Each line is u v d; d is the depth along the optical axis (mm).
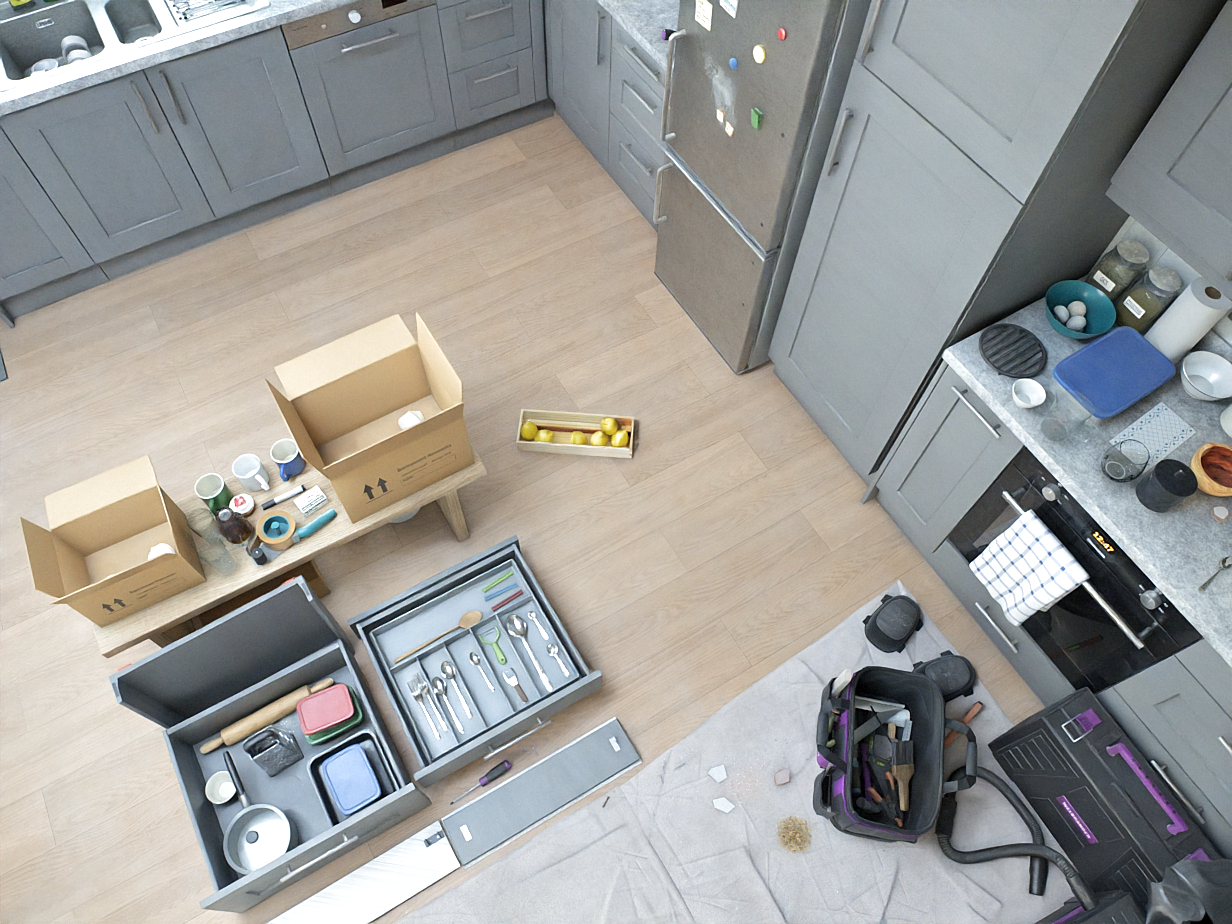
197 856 2439
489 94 3752
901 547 2979
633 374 3330
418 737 2491
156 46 2878
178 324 3415
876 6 1947
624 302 3512
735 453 3159
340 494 2338
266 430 3171
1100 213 2157
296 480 2559
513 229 3708
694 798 2548
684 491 3075
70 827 2468
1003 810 2542
